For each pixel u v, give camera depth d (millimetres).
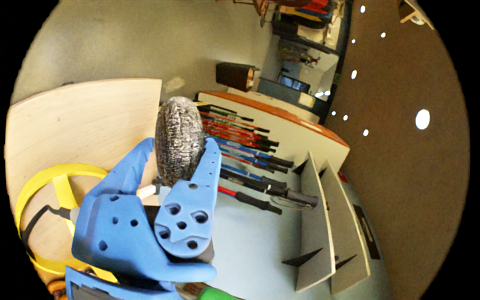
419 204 400
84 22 227
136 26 600
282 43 4796
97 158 146
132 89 168
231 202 872
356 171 1577
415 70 483
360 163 1534
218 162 92
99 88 115
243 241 643
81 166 114
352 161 1773
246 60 2749
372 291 304
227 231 676
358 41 1977
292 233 745
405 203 563
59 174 73
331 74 5160
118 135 175
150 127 238
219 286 410
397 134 875
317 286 432
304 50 4688
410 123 671
